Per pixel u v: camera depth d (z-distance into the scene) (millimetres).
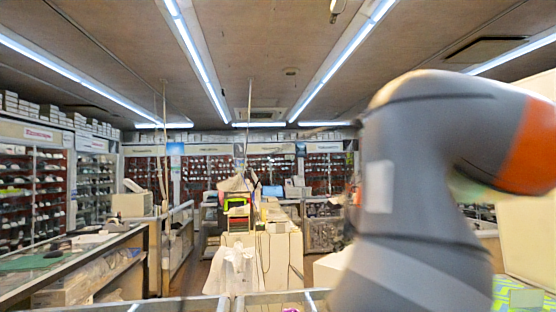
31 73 2739
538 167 260
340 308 256
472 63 2648
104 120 5164
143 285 2508
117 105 4069
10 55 2333
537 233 1038
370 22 1814
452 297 216
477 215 3940
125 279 2516
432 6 1767
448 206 253
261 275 1985
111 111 4375
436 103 285
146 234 2534
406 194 260
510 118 262
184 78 2987
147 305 1005
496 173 276
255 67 2729
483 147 269
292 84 3308
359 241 287
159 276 2924
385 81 3279
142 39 2092
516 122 261
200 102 4038
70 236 2147
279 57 2501
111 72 2750
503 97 271
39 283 1250
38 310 982
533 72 3131
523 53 2388
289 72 2896
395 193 267
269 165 6762
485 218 3902
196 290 3094
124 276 2517
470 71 2894
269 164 6766
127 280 2517
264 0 1653
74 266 1488
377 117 316
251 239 2008
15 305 1559
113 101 3840
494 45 2275
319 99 4057
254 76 2990
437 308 214
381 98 327
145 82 3051
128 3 1650
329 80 3170
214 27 1947
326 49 2357
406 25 1991
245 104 4242
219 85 3234
